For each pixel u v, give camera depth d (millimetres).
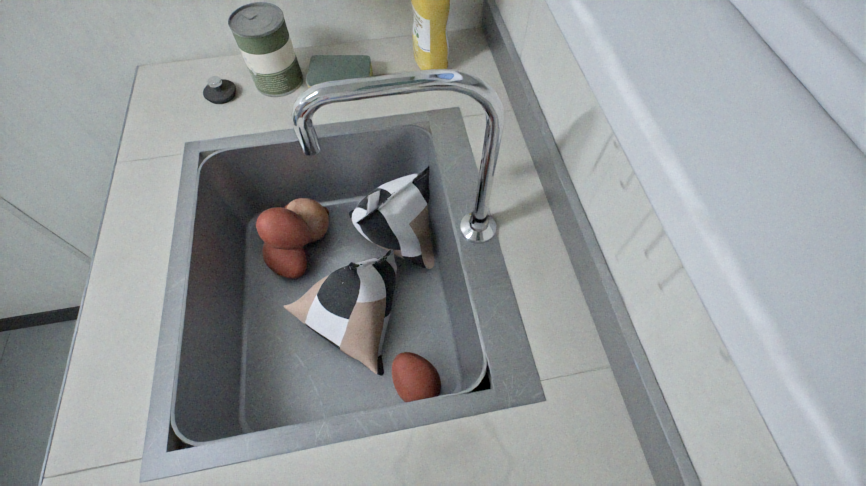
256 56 632
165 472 431
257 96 698
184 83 712
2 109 759
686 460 387
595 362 490
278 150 659
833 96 214
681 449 392
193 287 545
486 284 535
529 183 614
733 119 218
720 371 334
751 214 190
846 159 205
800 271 176
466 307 551
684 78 233
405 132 676
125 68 737
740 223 187
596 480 432
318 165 699
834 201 193
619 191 438
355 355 598
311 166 697
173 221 579
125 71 741
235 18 627
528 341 501
